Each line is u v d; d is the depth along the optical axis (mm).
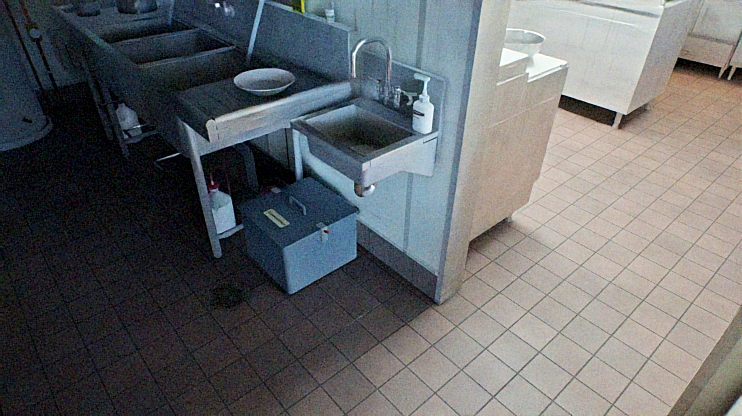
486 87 1624
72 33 2737
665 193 2960
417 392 1807
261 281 2286
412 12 1630
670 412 1453
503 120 2033
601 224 2690
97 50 2425
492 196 2291
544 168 3195
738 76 4707
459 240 2013
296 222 2165
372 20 1795
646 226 2679
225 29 2644
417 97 1738
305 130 1718
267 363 1906
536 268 2383
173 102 1799
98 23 2785
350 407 1753
